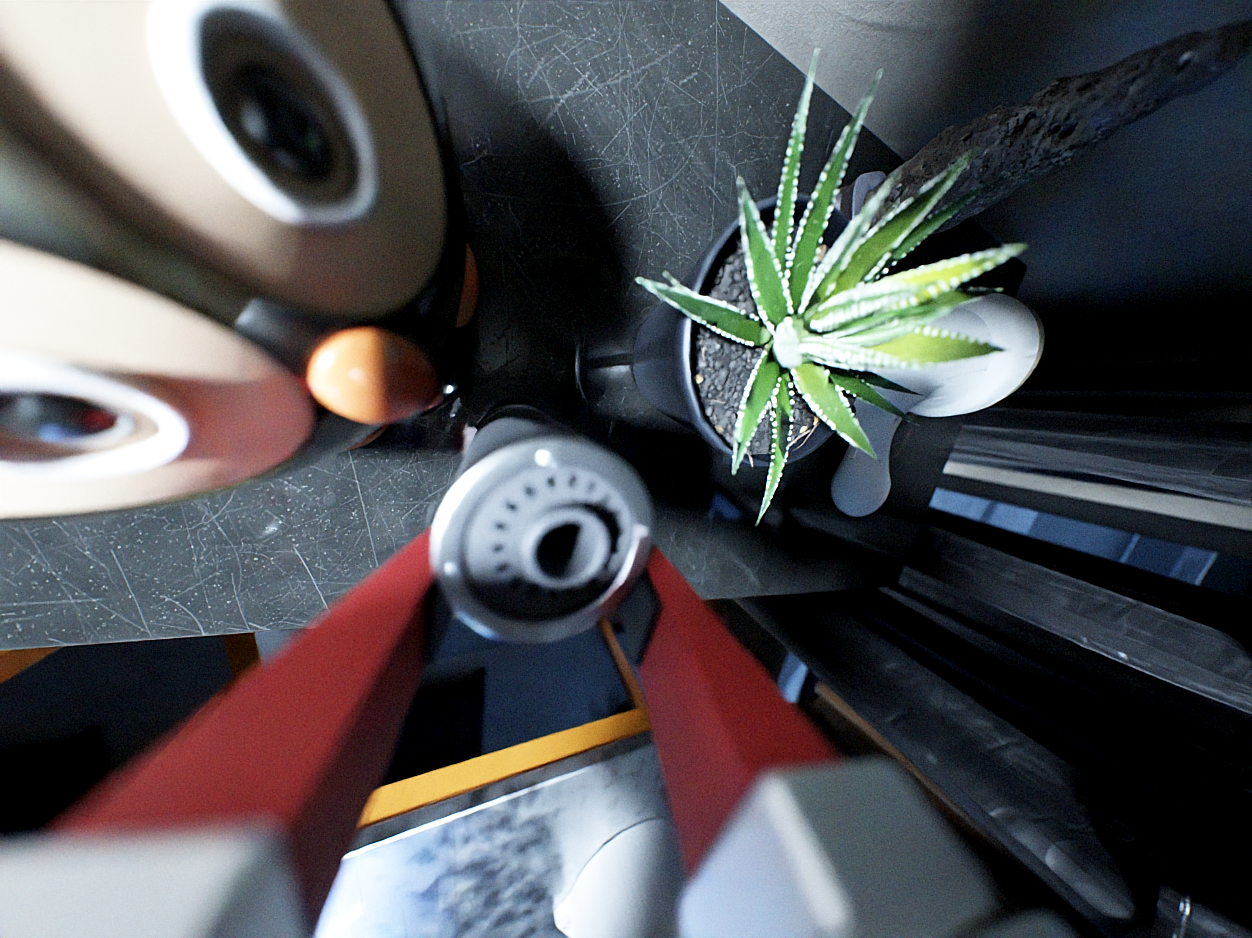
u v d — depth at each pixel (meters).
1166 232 0.232
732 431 0.124
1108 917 0.240
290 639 0.658
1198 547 0.565
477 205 0.130
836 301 0.086
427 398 0.077
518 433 0.065
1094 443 0.264
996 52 0.153
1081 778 0.295
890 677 0.414
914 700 0.385
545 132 0.132
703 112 0.151
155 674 0.848
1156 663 0.227
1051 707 0.444
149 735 0.879
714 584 0.237
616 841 0.355
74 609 0.119
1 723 0.767
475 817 0.279
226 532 0.129
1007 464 0.552
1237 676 0.209
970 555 0.327
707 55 0.145
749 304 0.112
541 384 0.157
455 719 0.992
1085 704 0.427
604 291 0.156
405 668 0.051
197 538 0.126
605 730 0.353
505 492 0.055
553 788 0.304
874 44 0.158
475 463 0.056
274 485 0.130
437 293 0.072
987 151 0.131
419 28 0.060
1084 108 0.111
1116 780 0.323
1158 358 0.422
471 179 0.127
